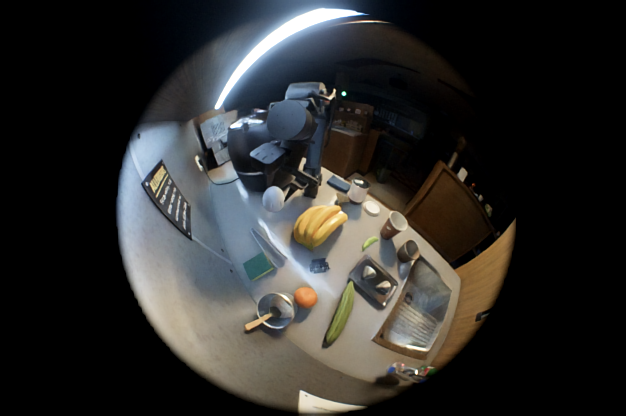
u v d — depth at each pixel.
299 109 0.116
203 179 0.431
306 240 0.315
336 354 0.148
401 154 2.642
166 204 0.083
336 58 1.207
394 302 0.241
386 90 2.919
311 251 0.340
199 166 0.388
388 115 5.130
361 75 2.128
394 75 1.200
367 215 0.457
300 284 0.286
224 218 0.396
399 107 4.213
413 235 0.402
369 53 0.633
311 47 0.732
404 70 0.710
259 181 0.405
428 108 2.152
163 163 0.076
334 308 0.246
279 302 0.244
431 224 1.079
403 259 0.315
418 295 0.352
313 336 0.189
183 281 0.063
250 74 1.750
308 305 0.213
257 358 0.057
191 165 0.281
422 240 0.385
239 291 0.207
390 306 0.235
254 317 0.165
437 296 0.265
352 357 0.135
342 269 0.320
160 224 0.059
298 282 0.289
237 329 0.090
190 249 0.122
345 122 1.700
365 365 0.104
